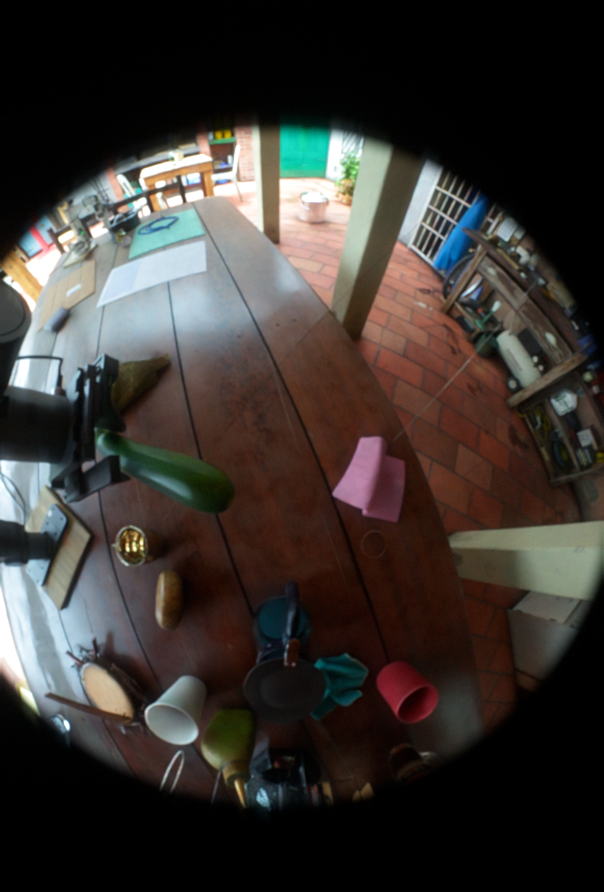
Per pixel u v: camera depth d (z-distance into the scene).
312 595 0.375
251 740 0.230
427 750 0.259
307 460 0.435
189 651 0.343
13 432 0.097
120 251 0.700
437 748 0.257
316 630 0.358
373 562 0.387
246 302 0.546
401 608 0.363
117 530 0.400
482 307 1.472
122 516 0.407
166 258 0.639
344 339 0.510
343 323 1.297
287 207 2.258
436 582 0.372
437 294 1.705
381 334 1.506
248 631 0.357
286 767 0.238
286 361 0.490
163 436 0.448
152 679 0.322
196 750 0.276
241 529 0.404
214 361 0.493
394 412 0.461
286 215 2.147
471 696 0.291
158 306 0.555
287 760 0.251
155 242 0.689
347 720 0.300
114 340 0.526
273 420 0.455
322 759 0.271
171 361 0.496
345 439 0.445
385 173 0.437
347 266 0.964
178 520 0.407
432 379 1.408
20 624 0.326
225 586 0.378
